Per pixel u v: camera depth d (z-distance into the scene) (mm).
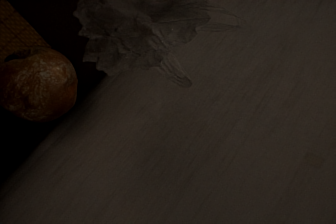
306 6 370
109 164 319
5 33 314
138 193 279
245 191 240
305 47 323
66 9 358
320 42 319
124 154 320
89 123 381
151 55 434
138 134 333
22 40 329
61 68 320
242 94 312
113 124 361
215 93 329
